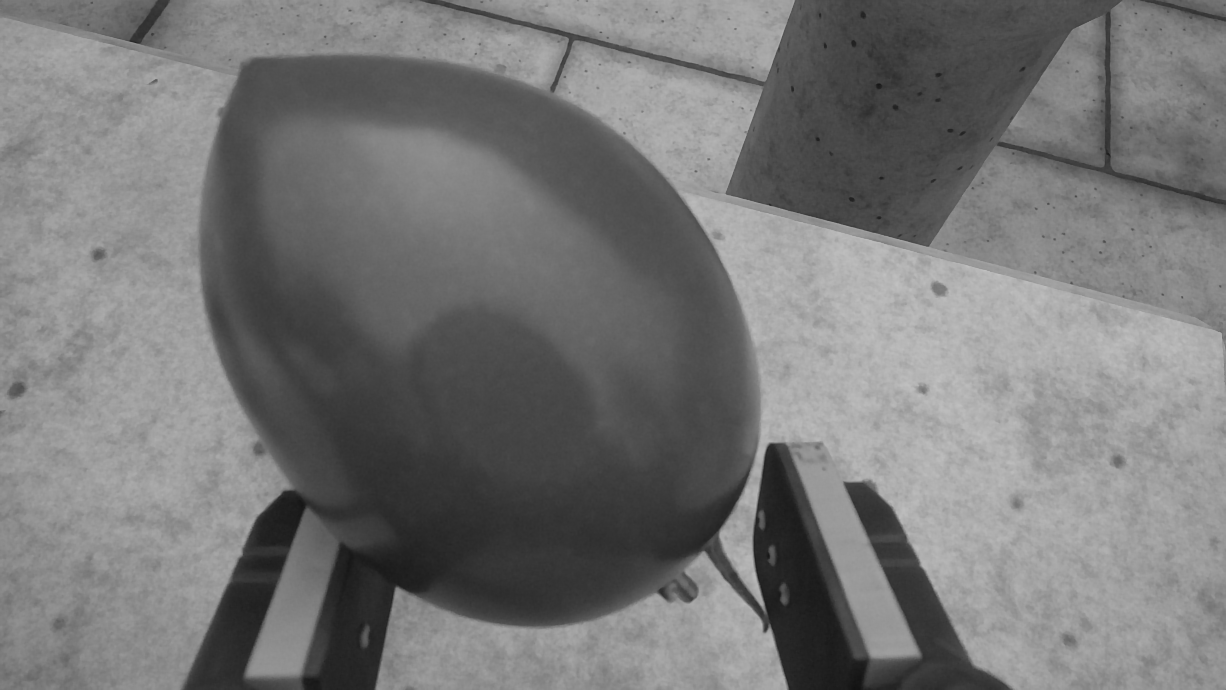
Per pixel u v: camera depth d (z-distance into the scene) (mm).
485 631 213
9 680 200
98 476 223
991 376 254
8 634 205
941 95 601
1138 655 222
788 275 264
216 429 230
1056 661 220
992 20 516
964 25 527
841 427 244
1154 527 237
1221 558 235
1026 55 577
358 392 69
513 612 81
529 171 72
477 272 68
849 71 620
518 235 70
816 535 97
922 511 234
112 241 253
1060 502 238
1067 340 261
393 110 72
